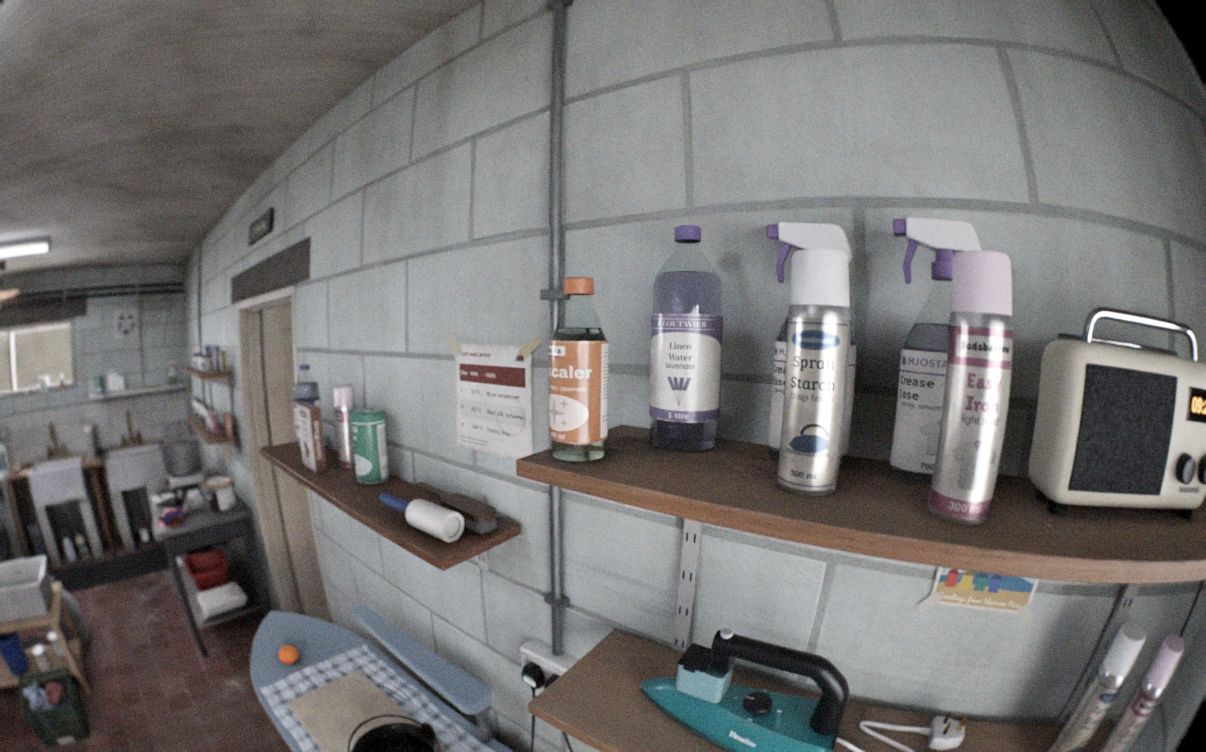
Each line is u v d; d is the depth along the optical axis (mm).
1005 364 258
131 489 3123
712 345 506
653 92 597
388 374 1078
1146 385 188
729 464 476
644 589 707
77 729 857
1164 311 226
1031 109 303
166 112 907
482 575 955
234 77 869
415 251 964
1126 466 205
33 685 777
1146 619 223
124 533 2770
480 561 925
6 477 1729
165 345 3387
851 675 513
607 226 674
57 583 1389
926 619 452
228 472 2551
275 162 1540
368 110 1062
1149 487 186
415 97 932
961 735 350
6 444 1922
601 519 743
